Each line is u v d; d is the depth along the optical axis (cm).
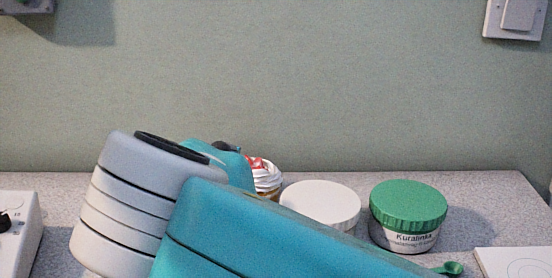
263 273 25.3
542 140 85.7
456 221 74.4
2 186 74.2
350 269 23.9
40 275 60.2
